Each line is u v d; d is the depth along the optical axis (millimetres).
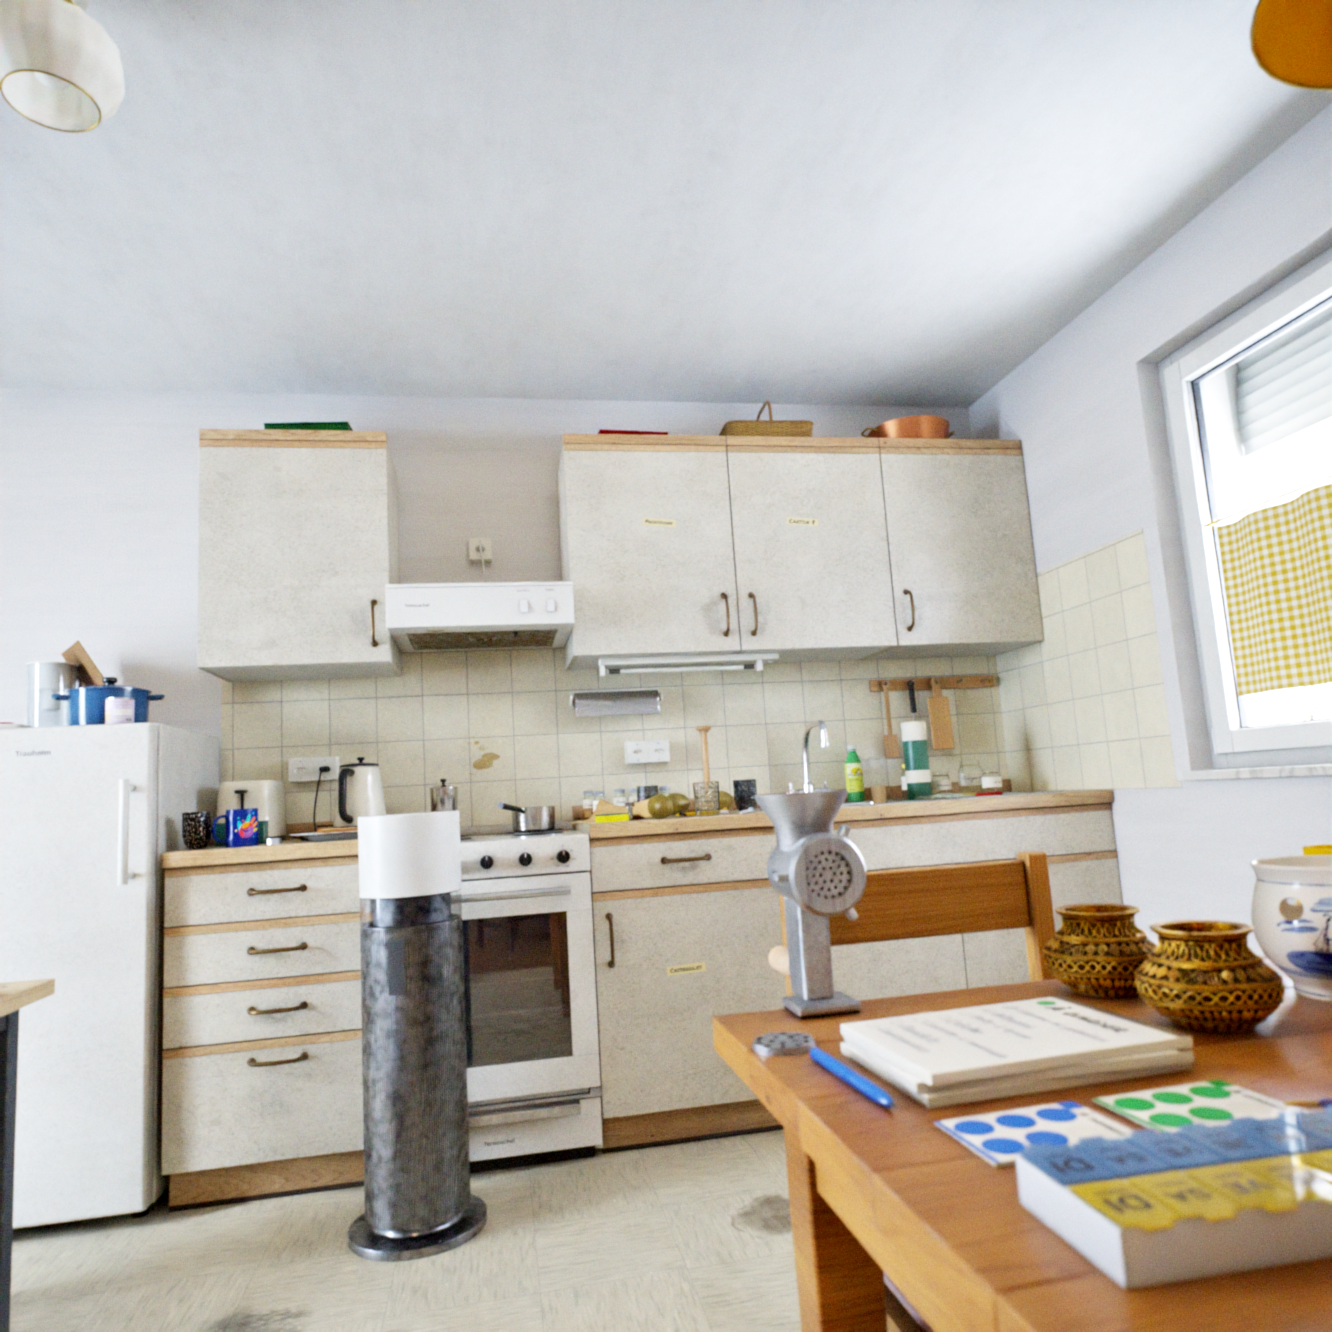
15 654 2929
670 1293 1817
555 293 2673
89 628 2979
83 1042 2269
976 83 1961
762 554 3086
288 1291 1914
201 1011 2362
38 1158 2217
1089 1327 368
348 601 2817
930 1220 466
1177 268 2563
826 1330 786
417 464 3250
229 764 2998
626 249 2479
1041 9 1781
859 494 3183
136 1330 1802
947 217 2425
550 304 2731
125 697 2560
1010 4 1765
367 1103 2127
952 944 2755
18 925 2279
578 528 2982
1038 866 1266
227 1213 2313
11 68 1500
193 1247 2139
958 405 3659
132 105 1880
